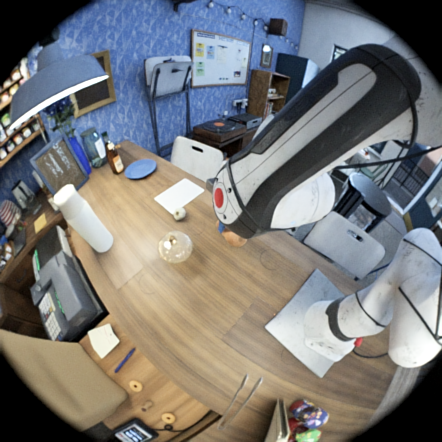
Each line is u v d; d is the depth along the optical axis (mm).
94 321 412
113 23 296
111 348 347
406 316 94
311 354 317
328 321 289
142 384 296
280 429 100
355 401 167
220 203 176
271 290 455
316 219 211
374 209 770
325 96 71
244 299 437
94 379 218
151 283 446
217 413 239
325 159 88
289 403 228
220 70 1189
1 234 471
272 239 568
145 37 532
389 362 224
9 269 374
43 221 602
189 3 422
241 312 413
